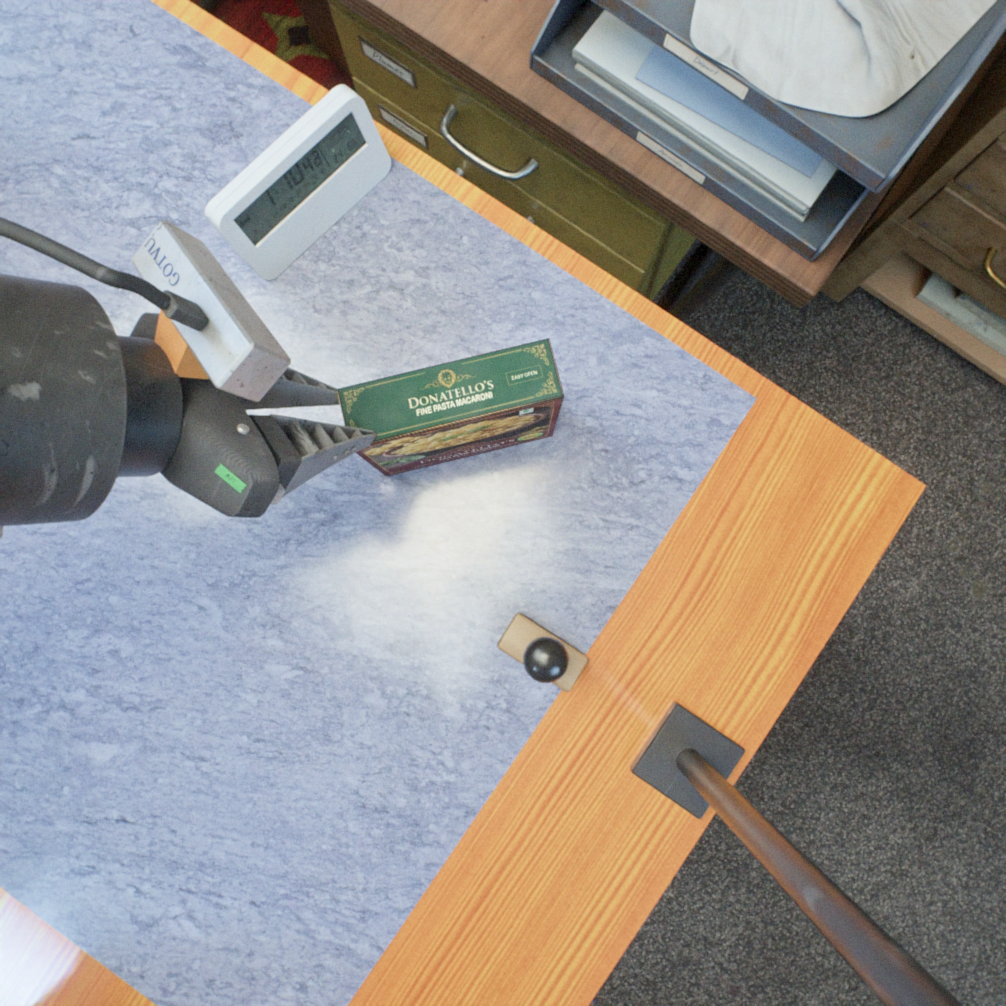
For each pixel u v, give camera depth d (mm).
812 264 574
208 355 314
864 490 578
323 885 554
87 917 552
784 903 1244
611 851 556
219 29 612
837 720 1269
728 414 583
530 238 596
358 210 598
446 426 453
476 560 574
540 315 590
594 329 589
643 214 728
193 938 551
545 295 591
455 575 573
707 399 584
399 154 603
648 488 578
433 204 598
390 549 575
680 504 577
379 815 558
